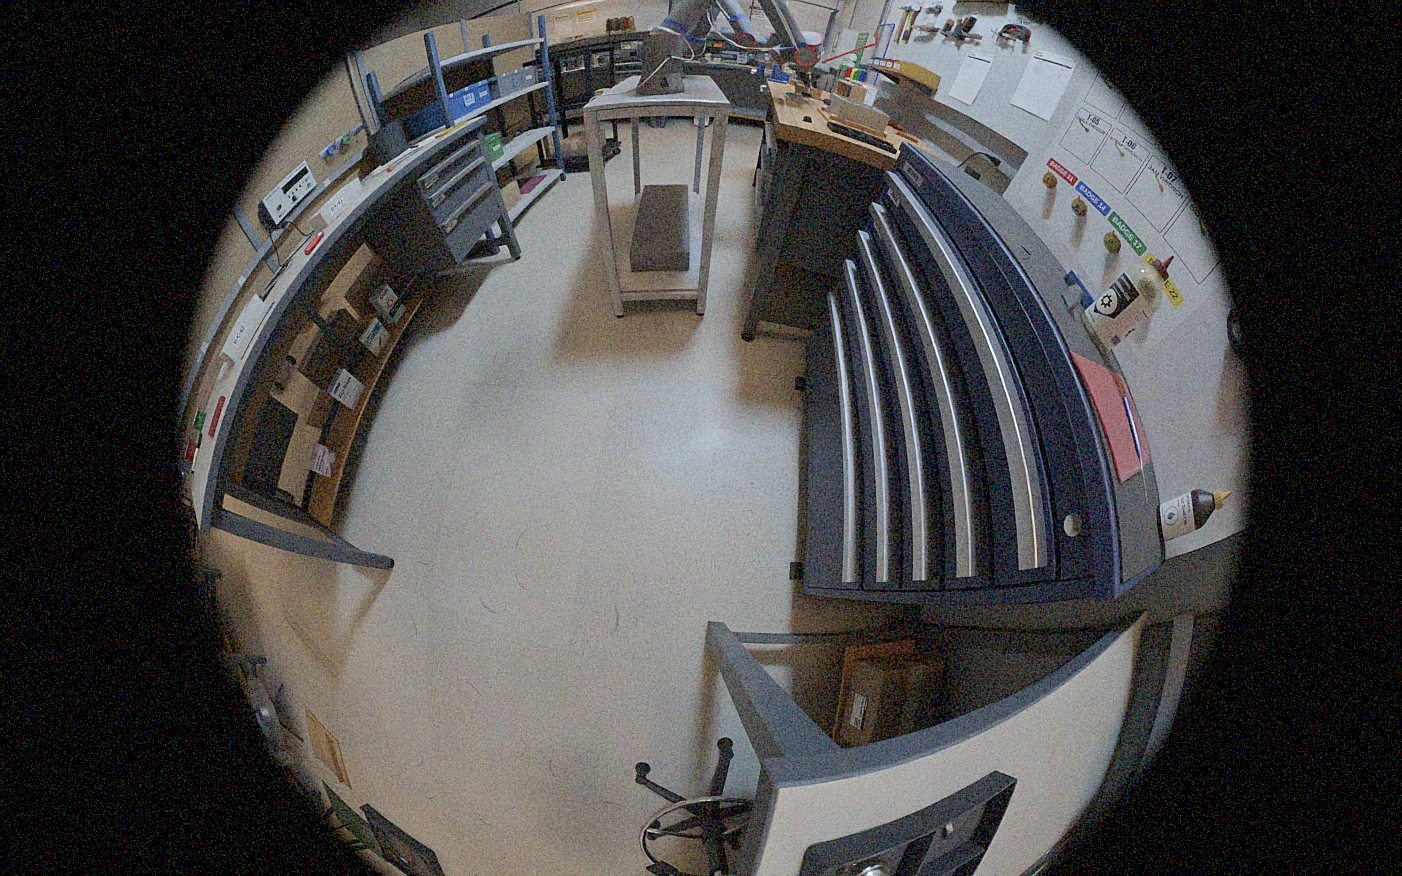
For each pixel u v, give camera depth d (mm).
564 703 780
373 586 779
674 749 760
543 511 1010
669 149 2207
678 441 1150
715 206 863
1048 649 335
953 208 331
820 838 94
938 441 407
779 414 1228
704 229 949
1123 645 133
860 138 517
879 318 610
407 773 456
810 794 111
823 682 884
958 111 522
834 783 114
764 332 1370
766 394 1254
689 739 780
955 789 102
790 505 1104
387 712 571
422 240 821
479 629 827
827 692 870
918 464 421
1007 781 80
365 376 945
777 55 513
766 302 1444
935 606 826
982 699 492
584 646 868
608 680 835
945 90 521
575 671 831
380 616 742
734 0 370
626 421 1159
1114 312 166
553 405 1154
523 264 1447
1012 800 81
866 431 644
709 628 842
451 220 823
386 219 652
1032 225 363
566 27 1259
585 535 1000
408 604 796
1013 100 264
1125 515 121
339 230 339
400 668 682
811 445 996
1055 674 154
